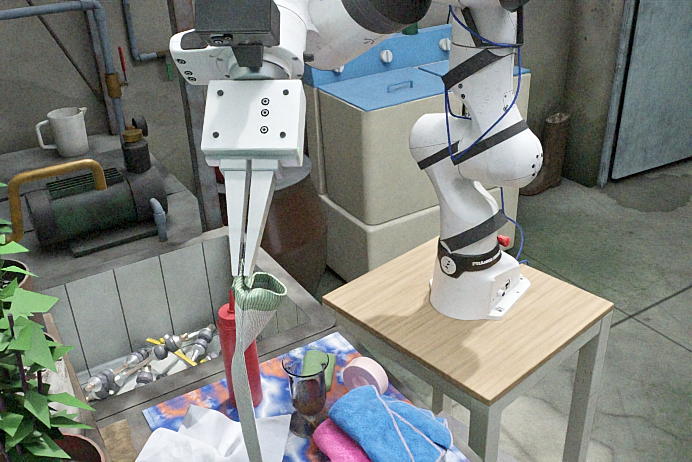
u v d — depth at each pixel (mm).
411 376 2328
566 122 3417
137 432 1042
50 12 1516
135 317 1541
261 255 1492
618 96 3344
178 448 940
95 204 1582
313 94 2573
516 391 1228
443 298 1378
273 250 2274
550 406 2179
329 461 930
